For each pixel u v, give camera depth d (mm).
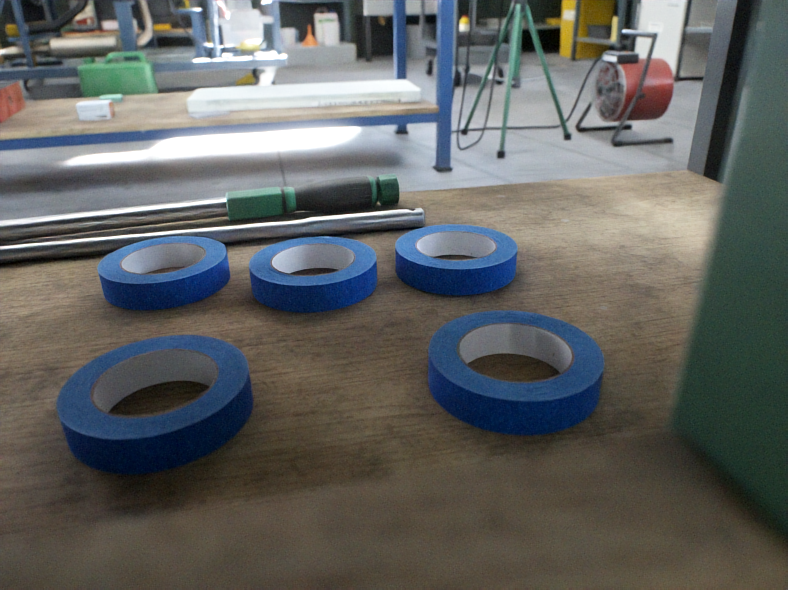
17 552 110
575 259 632
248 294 573
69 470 362
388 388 432
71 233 712
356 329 509
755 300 111
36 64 3525
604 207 781
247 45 3416
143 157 2207
